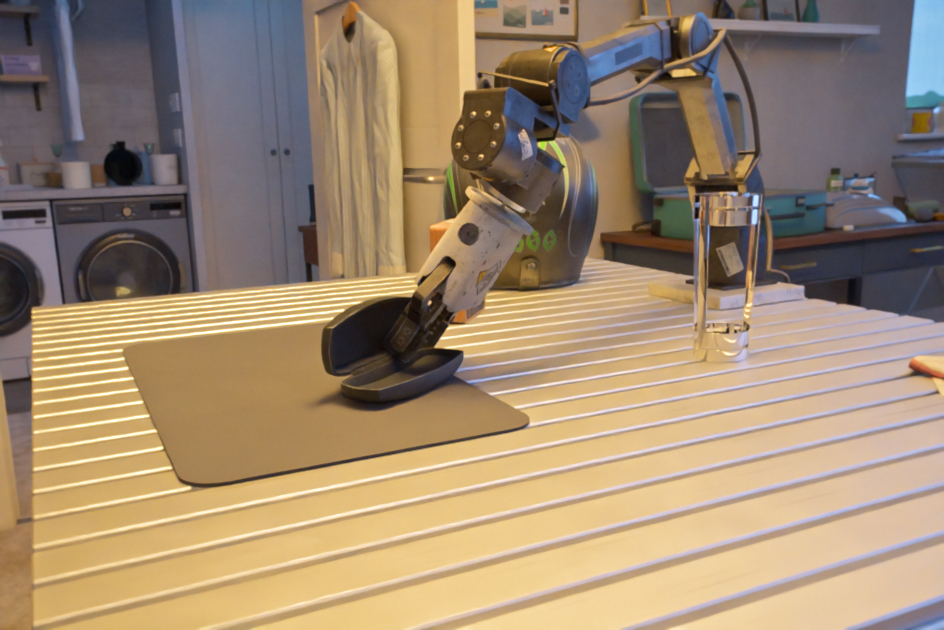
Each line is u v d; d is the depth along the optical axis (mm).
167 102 4506
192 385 839
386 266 2205
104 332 1109
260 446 663
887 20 3963
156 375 880
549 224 1288
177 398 797
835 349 926
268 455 644
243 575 474
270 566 481
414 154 2131
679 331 1031
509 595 443
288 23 4513
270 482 601
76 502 577
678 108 3347
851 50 3889
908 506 537
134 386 854
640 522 528
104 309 1269
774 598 435
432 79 2019
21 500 2762
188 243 4425
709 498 555
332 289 1406
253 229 4606
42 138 4565
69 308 1287
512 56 810
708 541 497
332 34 2535
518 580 458
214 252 4522
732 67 3581
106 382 876
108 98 4679
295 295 1349
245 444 669
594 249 3407
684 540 499
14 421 3570
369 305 796
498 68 812
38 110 4531
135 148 4783
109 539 520
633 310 1163
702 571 463
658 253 3138
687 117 1112
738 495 561
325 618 427
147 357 957
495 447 657
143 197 4285
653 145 3288
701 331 892
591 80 840
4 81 4290
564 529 516
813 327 1032
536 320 1115
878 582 448
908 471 592
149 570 481
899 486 568
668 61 982
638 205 3473
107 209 4215
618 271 1505
